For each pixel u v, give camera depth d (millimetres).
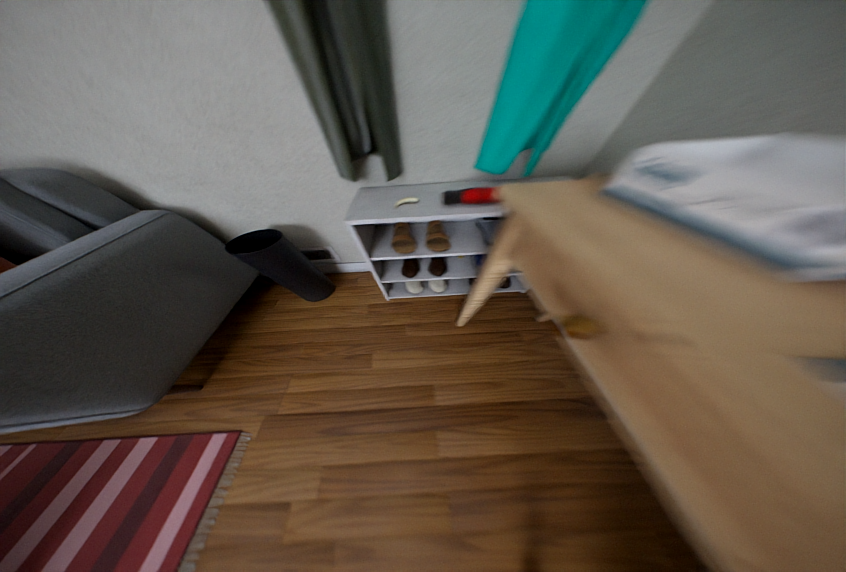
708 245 153
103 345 474
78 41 356
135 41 359
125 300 518
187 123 474
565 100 371
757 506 97
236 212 725
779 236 125
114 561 445
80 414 440
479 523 466
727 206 142
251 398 685
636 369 146
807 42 275
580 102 477
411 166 601
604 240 163
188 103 441
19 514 504
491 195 475
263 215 745
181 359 625
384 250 663
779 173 121
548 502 485
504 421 607
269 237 755
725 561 111
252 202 689
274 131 499
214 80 410
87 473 556
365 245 602
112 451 590
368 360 766
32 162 535
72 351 431
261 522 481
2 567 446
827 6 260
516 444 567
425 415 627
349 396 676
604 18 278
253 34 359
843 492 61
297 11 266
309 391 694
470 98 459
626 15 352
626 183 201
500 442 571
